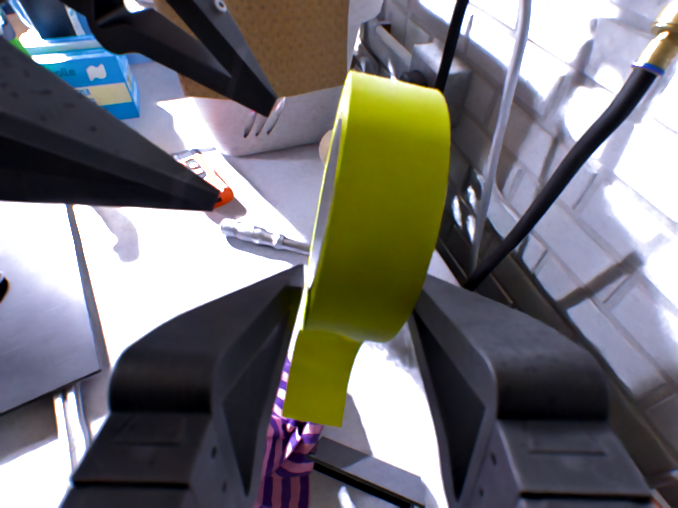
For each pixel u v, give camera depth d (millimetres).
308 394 183
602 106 482
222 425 77
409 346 486
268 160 725
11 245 547
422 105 112
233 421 103
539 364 70
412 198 102
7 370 432
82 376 429
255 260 571
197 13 131
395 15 900
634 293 499
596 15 463
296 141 733
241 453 100
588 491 59
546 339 78
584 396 68
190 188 112
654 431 525
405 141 104
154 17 151
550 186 391
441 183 103
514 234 463
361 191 100
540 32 541
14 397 413
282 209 641
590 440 66
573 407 68
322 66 570
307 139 738
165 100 856
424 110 110
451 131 796
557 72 531
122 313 511
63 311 481
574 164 359
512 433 67
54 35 767
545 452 65
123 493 61
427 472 398
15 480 388
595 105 490
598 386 68
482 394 74
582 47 489
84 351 447
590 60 483
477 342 78
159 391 71
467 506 86
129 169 102
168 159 107
